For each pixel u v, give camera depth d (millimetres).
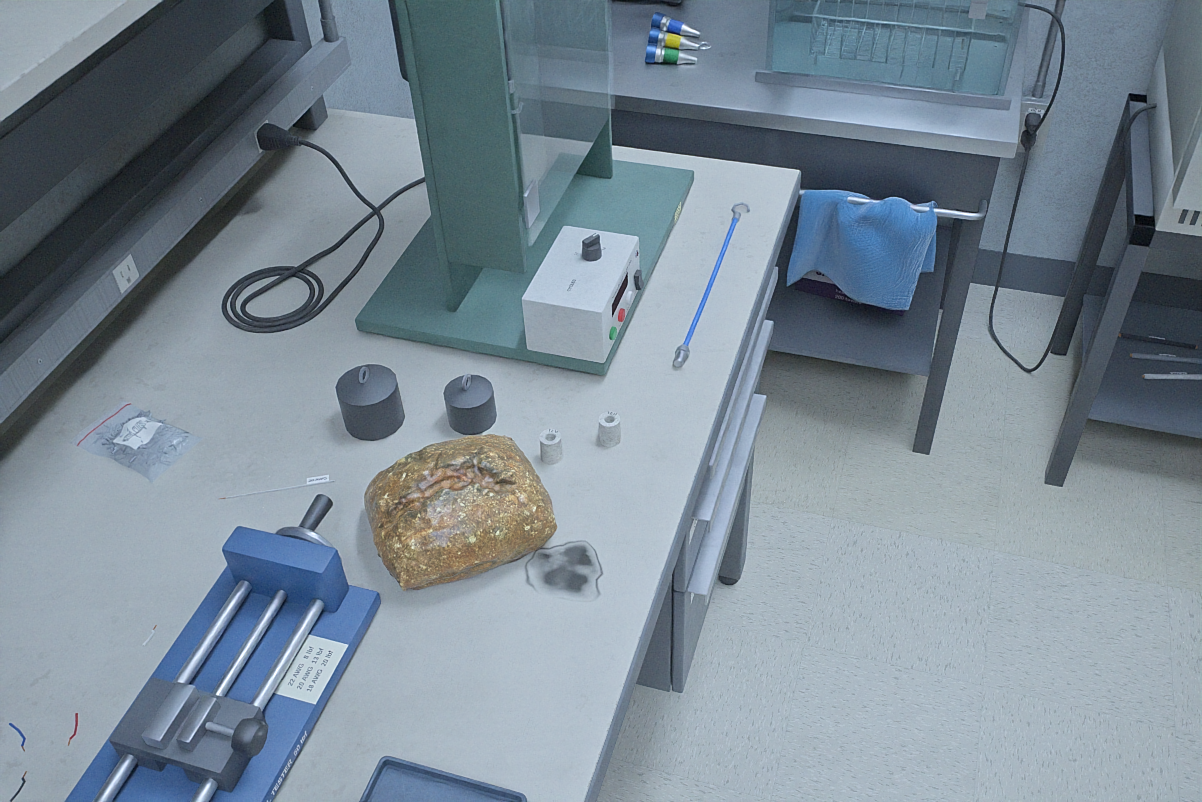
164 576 1060
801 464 2306
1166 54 1983
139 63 1227
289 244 1443
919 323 2282
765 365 2528
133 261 1248
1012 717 1876
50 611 1036
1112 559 2104
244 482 1144
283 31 1546
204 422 1210
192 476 1153
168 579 1058
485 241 1199
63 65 848
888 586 2077
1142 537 2139
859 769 1818
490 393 1166
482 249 1208
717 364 1248
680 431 1175
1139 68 2264
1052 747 1834
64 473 1162
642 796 1798
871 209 1867
